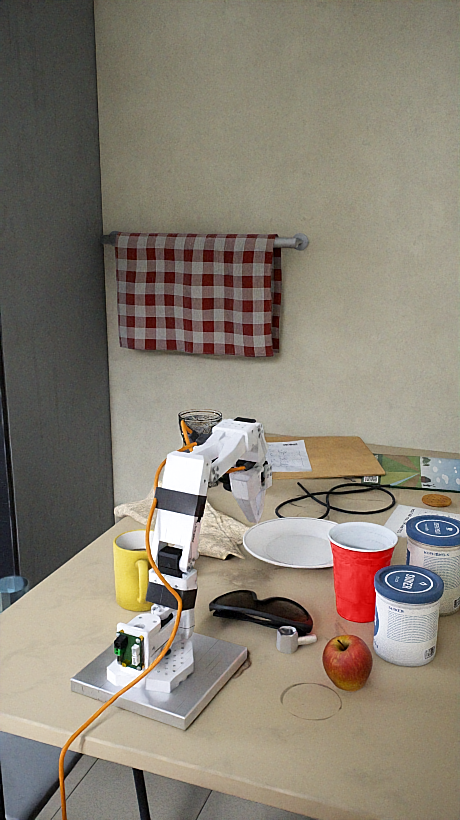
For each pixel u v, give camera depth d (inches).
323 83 72.01
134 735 33.58
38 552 77.58
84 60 77.20
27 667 38.54
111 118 80.31
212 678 36.38
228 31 73.92
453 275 72.07
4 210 67.53
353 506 59.15
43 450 76.74
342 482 64.29
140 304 80.28
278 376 80.71
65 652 39.83
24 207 70.18
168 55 76.56
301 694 36.39
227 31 73.96
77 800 68.95
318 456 70.43
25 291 71.50
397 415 77.22
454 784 30.73
